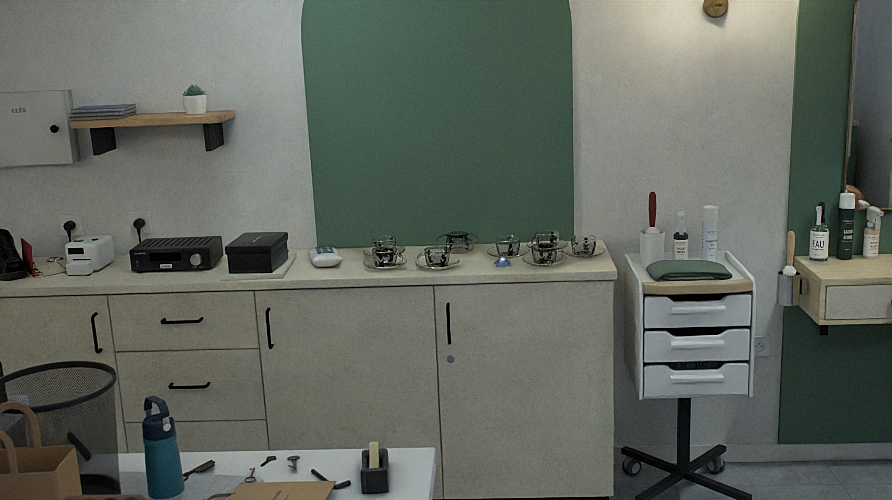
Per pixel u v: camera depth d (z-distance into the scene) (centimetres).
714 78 340.1
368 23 338.6
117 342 329.1
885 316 325.8
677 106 343.0
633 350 329.7
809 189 346.2
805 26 332.5
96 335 325.3
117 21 344.2
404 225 355.9
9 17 345.4
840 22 331.7
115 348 329.7
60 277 335.8
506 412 329.3
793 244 335.0
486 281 317.0
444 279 317.4
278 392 331.1
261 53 344.7
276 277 321.8
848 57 334.4
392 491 208.7
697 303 310.9
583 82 342.4
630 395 370.5
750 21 334.8
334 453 227.9
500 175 349.8
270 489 208.4
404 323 323.0
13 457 176.2
